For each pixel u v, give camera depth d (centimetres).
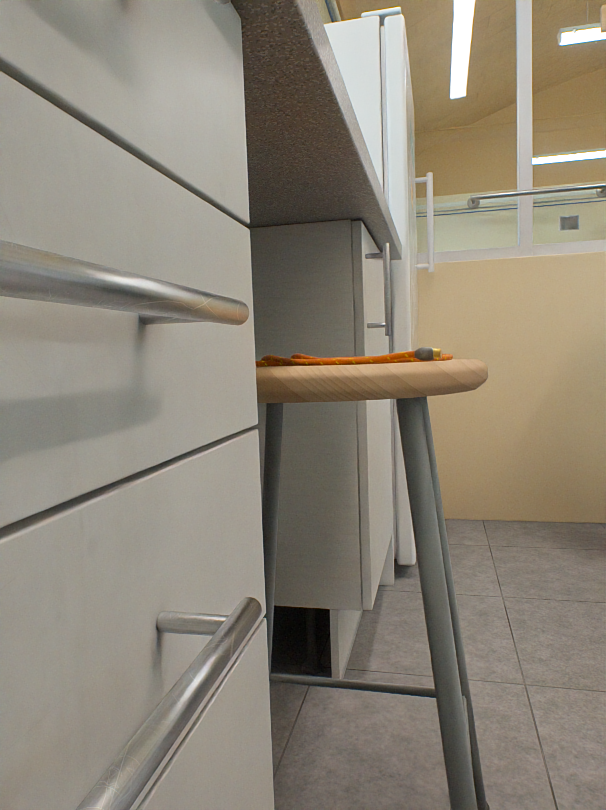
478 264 207.5
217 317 23.7
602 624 131.5
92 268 15.0
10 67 18.4
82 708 21.4
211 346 34.0
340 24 151.8
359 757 91.0
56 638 20.0
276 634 132.2
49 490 19.8
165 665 27.8
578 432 204.9
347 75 152.6
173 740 18.8
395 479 159.5
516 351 207.2
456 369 49.4
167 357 28.5
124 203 24.8
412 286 169.5
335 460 107.3
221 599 34.9
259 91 52.4
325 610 143.8
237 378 38.3
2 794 17.4
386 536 138.7
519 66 202.2
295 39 44.0
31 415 18.9
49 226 20.0
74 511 21.1
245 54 45.9
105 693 22.8
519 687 108.3
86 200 22.1
